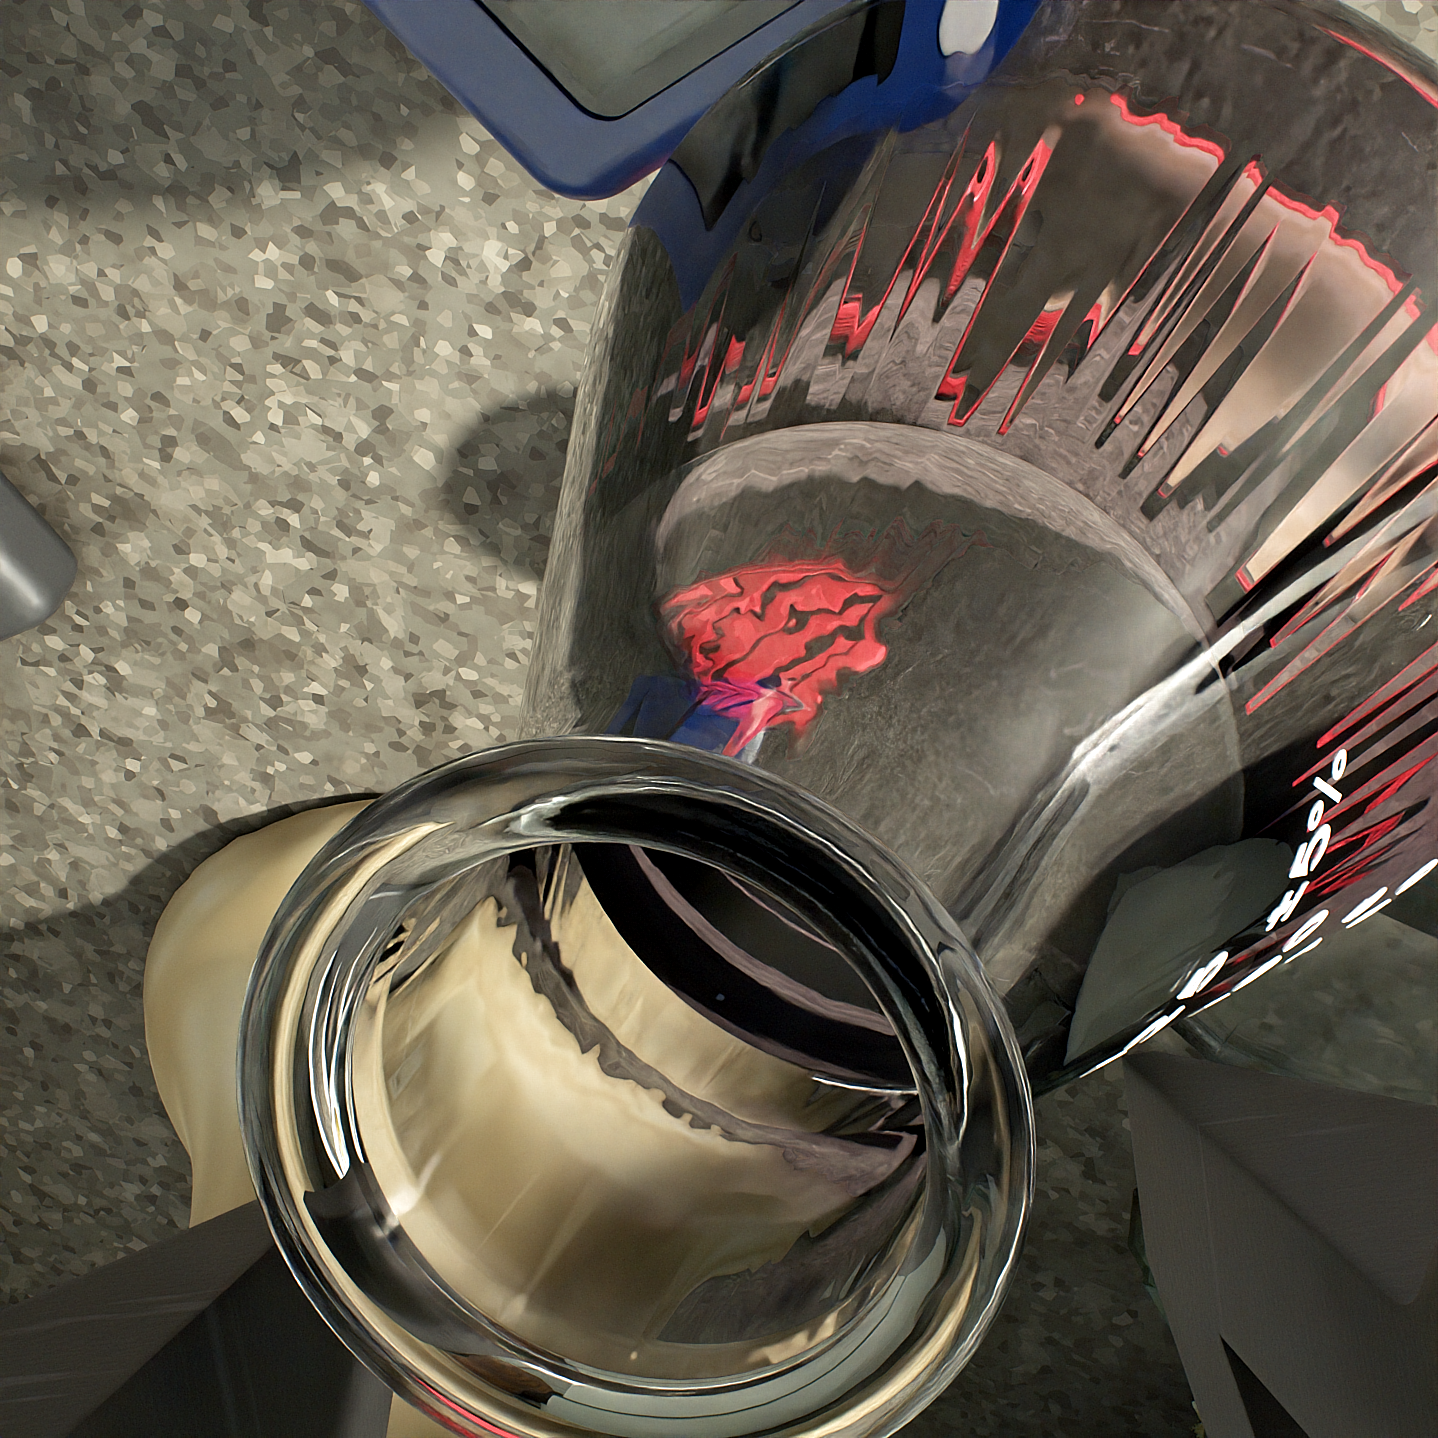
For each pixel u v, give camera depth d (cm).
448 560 36.9
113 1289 16.9
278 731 39.1
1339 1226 14.8
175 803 40.3
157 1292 16.8
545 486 35.9
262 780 39.7
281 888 39.5
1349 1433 14.8
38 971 42.8
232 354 35.9
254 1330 17.0
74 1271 46.3
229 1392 16.5
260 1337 17.1
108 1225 45.5
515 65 28.6
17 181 35.3
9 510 37.5
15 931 42.4
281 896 39.5
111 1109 44.0
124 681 39.3
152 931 41.7
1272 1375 16.2
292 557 37.4
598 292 34.2
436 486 36.3
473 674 37.8
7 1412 15.0
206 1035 40.3
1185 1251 17.9
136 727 39.7
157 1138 44.1
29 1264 46.5
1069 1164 40.0
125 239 35.4
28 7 33.9
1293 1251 15.3
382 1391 19.0
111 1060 43.4
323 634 38.0
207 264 35.3
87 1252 46.0
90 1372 15.4
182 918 40.6
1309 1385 15.4
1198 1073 18.2
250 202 34.7
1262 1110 17.1
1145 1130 18.5
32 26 34.1
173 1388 15.8
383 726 38.6
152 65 34.0
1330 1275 14.6
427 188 34.0
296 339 35.6
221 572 37.9
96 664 39.2
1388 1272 14.0
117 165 34.8
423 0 28.4
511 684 37.7
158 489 37.4
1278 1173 15.9
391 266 34.7
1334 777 20.5
